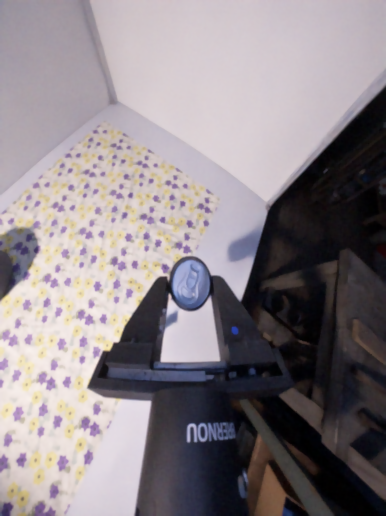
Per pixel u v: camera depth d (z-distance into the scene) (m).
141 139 0.530
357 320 0.393
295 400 0.465
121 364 0.072
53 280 0.338
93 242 0.385
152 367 0.078
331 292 0.534
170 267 0.401
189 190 0.487
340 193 1.910
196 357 0.346
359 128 0.903
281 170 0.412
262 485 0.440
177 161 0.521
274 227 1.459
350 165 1.214
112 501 0.240
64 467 0.242
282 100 0.295
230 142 0.450
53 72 0.367
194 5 0.261
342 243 1.598
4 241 0.342
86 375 0.295
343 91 0.230
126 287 0.367
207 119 0.436
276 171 0.424
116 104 0.576
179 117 0.487
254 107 0.338
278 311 0.915
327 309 0.520
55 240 0.368
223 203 0.496
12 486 0.220
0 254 0.307
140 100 0.520
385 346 0.382
